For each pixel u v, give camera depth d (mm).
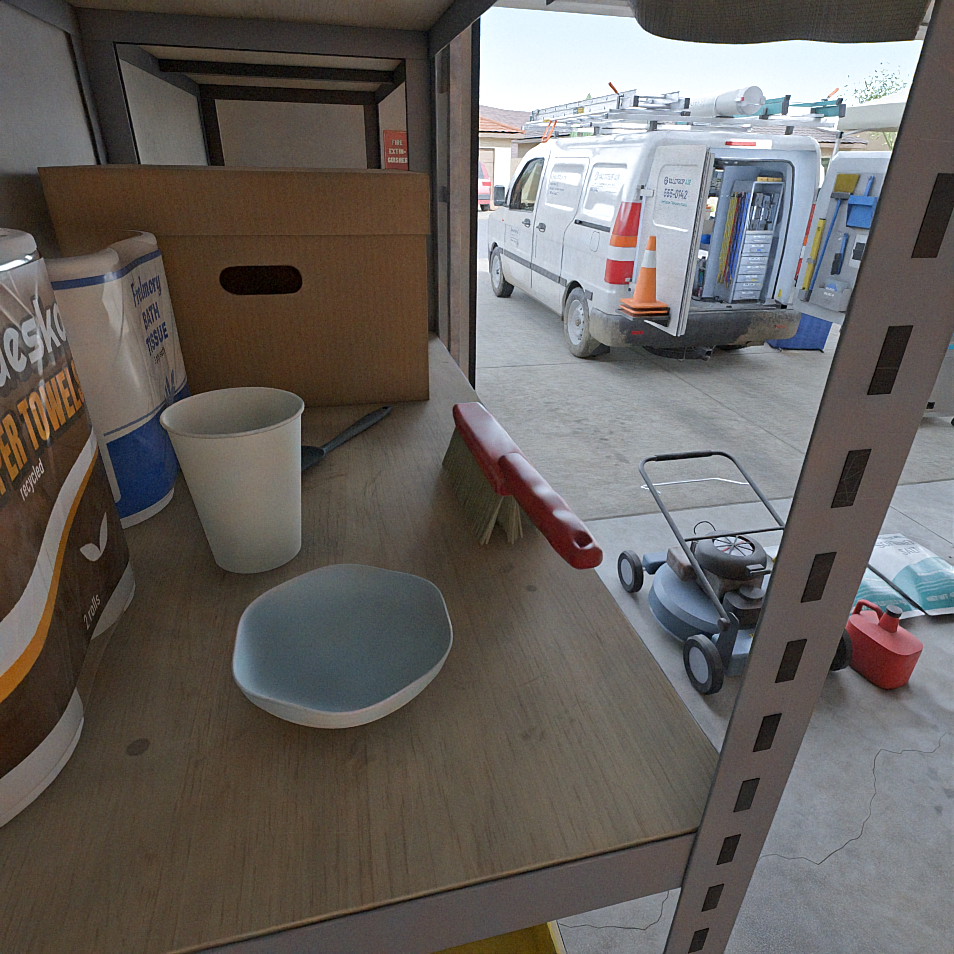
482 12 597
